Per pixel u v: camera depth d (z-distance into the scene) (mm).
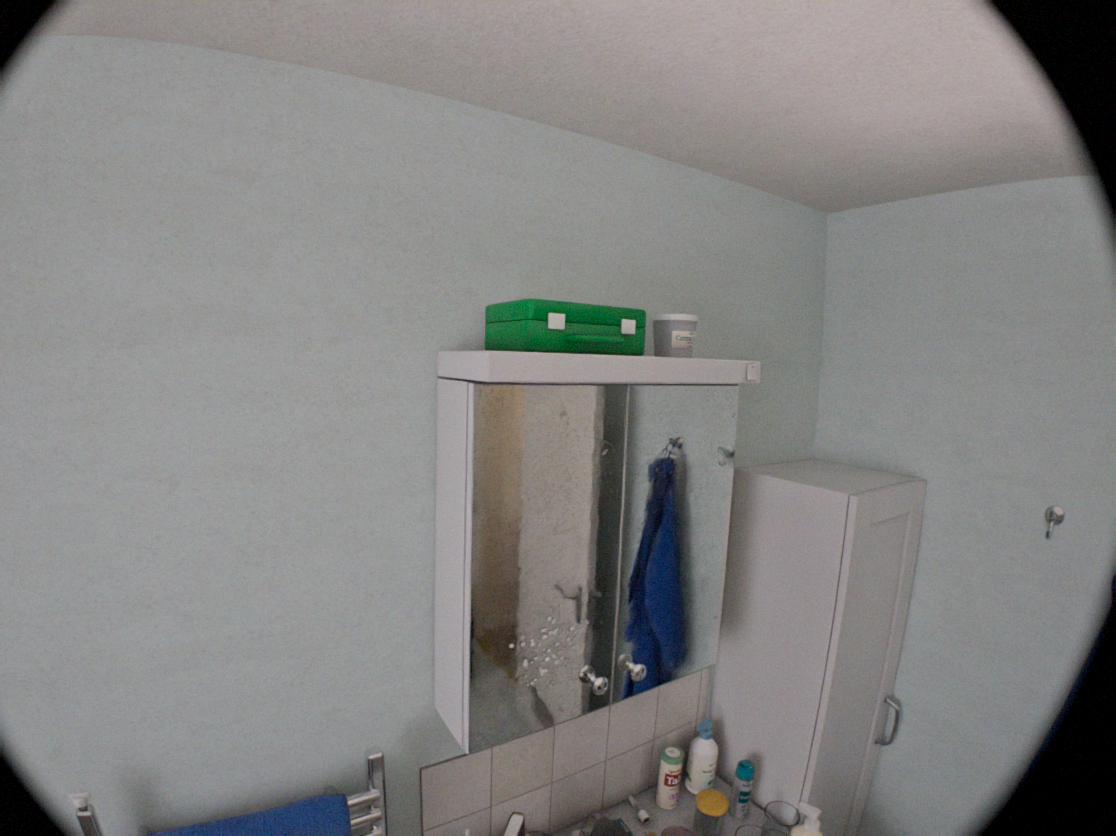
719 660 1380
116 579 715
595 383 861
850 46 654
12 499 641
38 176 618
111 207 670
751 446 1371
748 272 1302
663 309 1174
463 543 841
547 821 1154
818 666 1133
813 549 1151
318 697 879
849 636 1120
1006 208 1060
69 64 614
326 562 867
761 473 1281
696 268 1212
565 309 838
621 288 1111
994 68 626
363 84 818
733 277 1277
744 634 1312
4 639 640
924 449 1251
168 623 755
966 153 938
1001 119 772
